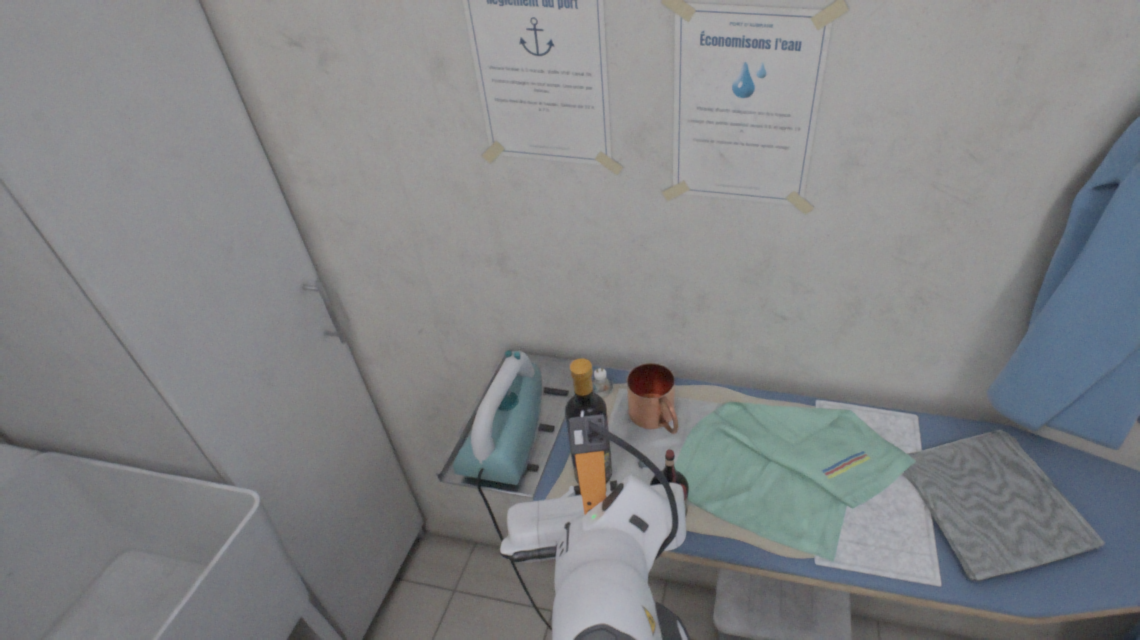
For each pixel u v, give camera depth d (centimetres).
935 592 95.2
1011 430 118.2
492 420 106.4
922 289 107.4
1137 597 94.4
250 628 115.0
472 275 126.1
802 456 112.0
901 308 110.7
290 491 134.1
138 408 107.6
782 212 103.5
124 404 107.7
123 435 114.9
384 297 135.3
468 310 132.7
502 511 182.1
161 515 125.7
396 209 119.3
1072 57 81.2
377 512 168.1
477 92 100.9
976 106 87.2
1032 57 82.1
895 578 96.9
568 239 115.7
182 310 103.7
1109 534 102.2
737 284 114.5
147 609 128.6
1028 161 90.5
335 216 123.5
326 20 98.3
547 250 118.3
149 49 93.2
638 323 125.4
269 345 123.3
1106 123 85.3
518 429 112.2
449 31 95.5
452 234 120.5
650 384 123.4
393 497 175.1
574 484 109.9
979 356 113.8
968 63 84.0
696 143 98.8
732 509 105.8
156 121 95.5
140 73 92.3
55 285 90.1
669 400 115.7
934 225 99.6
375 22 96.9
